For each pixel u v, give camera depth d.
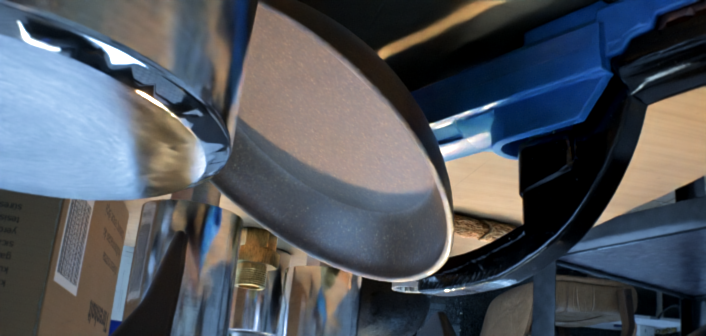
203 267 0.365
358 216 0.302
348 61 0.194
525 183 0.242
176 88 0.065
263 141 0.308
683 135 0.330
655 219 1.084
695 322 1.548
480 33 0.261
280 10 0.196
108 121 0.070
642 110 0.223
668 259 1.237
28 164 0.086
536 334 1.214
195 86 0.066
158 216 0.371
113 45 0.058
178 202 0.372
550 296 1.214
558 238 0.227
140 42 0.060
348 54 0.197
